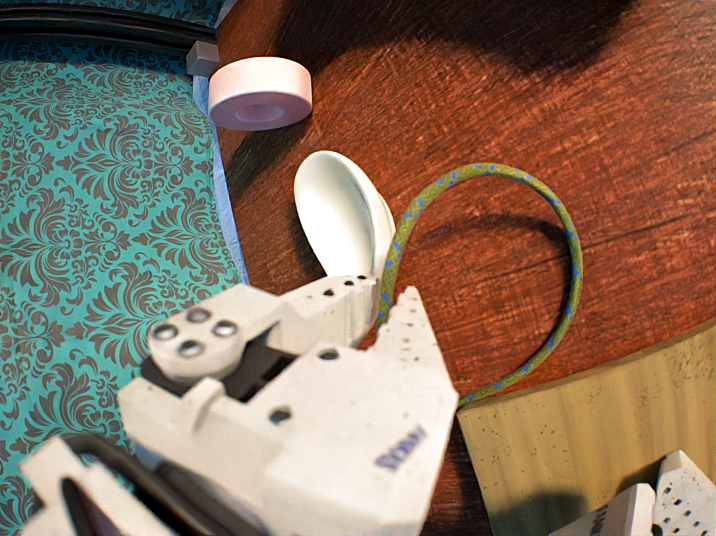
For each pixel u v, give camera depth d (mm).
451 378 192
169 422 62
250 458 55
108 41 251
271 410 62
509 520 153
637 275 126
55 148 215
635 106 116
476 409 167
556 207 139
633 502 79
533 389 154
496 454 159
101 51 273
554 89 140
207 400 64
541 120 147
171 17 293
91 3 219
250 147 292
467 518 187
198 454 57
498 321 172
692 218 105
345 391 68
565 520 132
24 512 130
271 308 89
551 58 138
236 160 308
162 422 61
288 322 96
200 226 316
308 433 57
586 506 126
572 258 142
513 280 166
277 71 195
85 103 245
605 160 130
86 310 209
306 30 240
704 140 95
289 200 264
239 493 53
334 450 54
